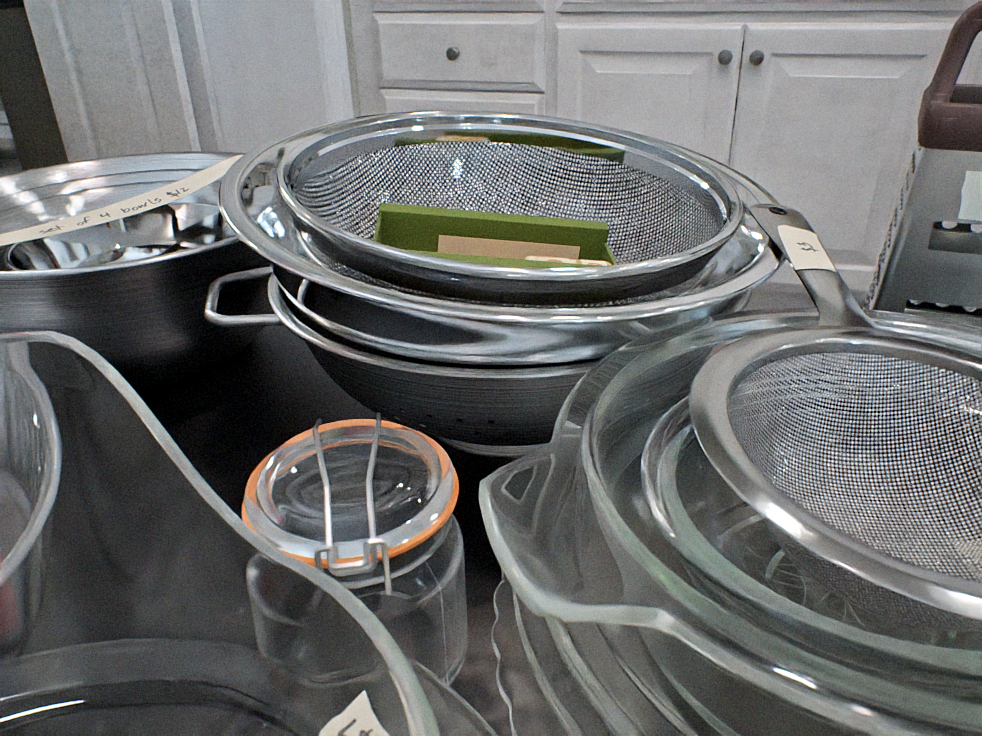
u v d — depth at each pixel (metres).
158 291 0.454
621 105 1.820
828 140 1.716
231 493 0.433
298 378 0.544
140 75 1.880
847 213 1.771
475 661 0.328
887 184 1.723
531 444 0.420
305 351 0.580
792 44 1.655
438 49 1.895
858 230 1.780
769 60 1.682
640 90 1.792
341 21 1.870
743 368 0.286
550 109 1.894
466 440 0.400
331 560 0.243
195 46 1.890
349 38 1.954
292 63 1.870
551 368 0.343
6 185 0.597
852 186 1.743
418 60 1.922
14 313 0.446
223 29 1.887
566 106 1.859
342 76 1.909
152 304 0.457
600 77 1.807
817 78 1.670
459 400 0.363
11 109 3.094
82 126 2.015
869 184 1.730
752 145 1.769
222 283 0.446
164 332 0.473
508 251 0.484
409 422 0.394
